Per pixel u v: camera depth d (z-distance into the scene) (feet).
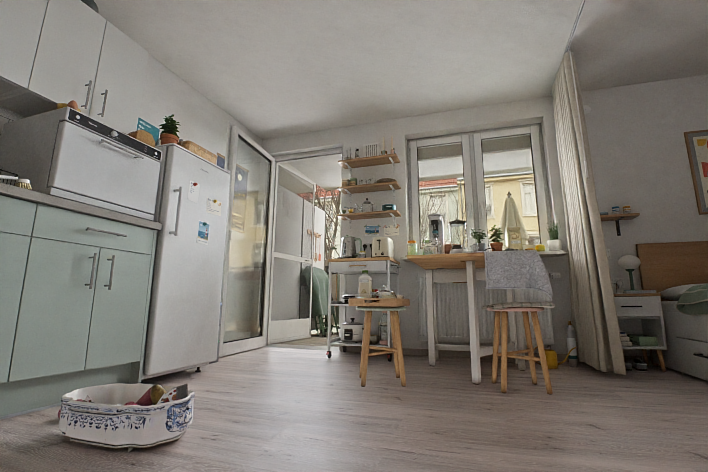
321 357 10.096
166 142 7.502
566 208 9.200
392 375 7.647
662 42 8.356
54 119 5.291
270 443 3.907
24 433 3.984
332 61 9.265
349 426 4.477
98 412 3.640
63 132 5.187
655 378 7.108
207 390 6.211
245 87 10.402
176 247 7.050
